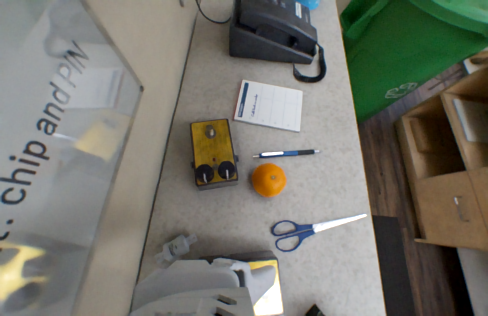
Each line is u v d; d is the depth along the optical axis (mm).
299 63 404
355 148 350
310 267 278
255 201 306
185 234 283
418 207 1206
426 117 1328
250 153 334
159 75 279
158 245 276
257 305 224
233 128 349
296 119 355
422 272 1103
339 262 282
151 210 296
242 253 273
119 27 179
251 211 300
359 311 262
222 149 289
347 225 302
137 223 253
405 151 1337
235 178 275
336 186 323
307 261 280
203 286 104
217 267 110
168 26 294
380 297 270
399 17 714
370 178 1286
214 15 451
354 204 314
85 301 167
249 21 332
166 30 288
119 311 226
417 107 1227
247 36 351
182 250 252
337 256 285
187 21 387
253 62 407
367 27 838
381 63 884
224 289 99
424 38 706
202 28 433
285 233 288
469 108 1028
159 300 86
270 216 299
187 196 302
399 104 1522
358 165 338
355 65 989
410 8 673
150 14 235
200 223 290
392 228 1169
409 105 1525
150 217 294
